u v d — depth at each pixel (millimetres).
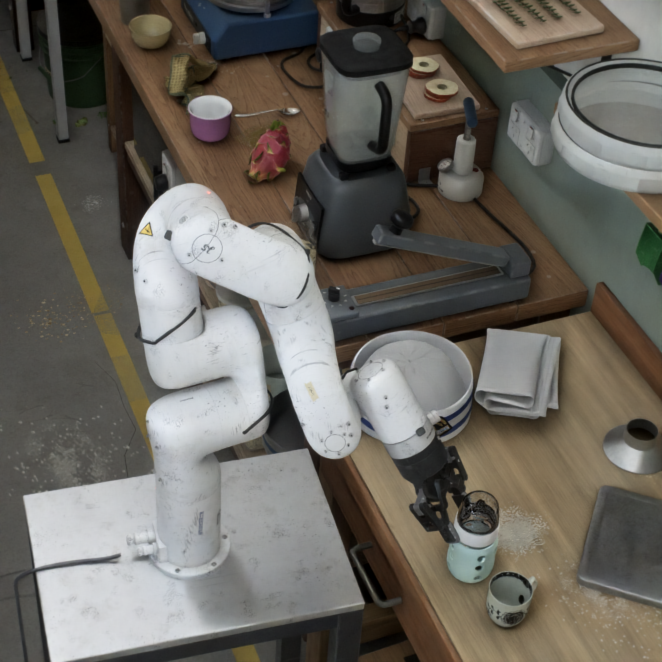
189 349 1935
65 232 4144
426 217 2829
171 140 2979
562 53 2311
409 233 2487
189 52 3237
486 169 2961
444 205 2863
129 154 3775
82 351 3778
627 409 2485
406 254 2739
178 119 3036
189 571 2154
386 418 2026
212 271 1831
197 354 1941
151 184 3667
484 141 2916
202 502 2071
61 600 2114
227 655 3095
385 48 2510
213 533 2137
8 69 4770
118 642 2065
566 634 2124
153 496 2274
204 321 1963
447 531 2111
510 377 2442
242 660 3087
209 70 3136
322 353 1961
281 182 2889
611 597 2180
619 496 2314
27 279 3981
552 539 2258
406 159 2880
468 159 2835
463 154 2827
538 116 2719
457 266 2634
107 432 3565
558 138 2152
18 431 3552
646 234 2351
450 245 2524
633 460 2376
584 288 2692
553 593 2179
